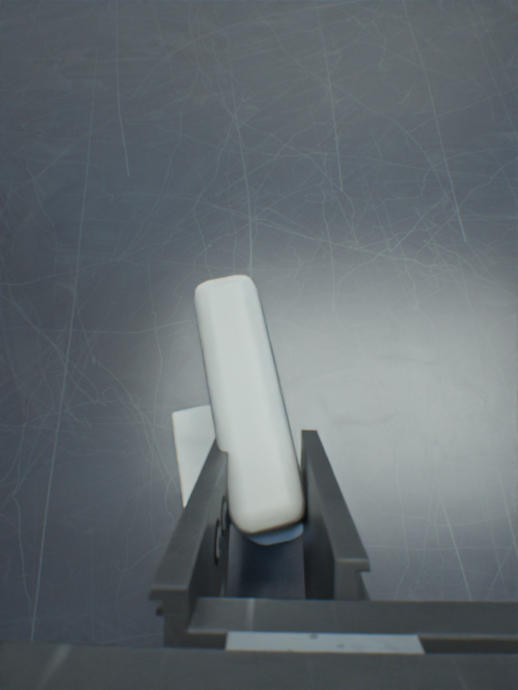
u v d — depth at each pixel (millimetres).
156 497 172
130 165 238
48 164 242
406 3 273
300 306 199
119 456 179
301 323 196
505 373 181
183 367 192
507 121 231
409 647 55
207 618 61
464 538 159
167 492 173
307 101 246
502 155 223
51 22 292
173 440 180
